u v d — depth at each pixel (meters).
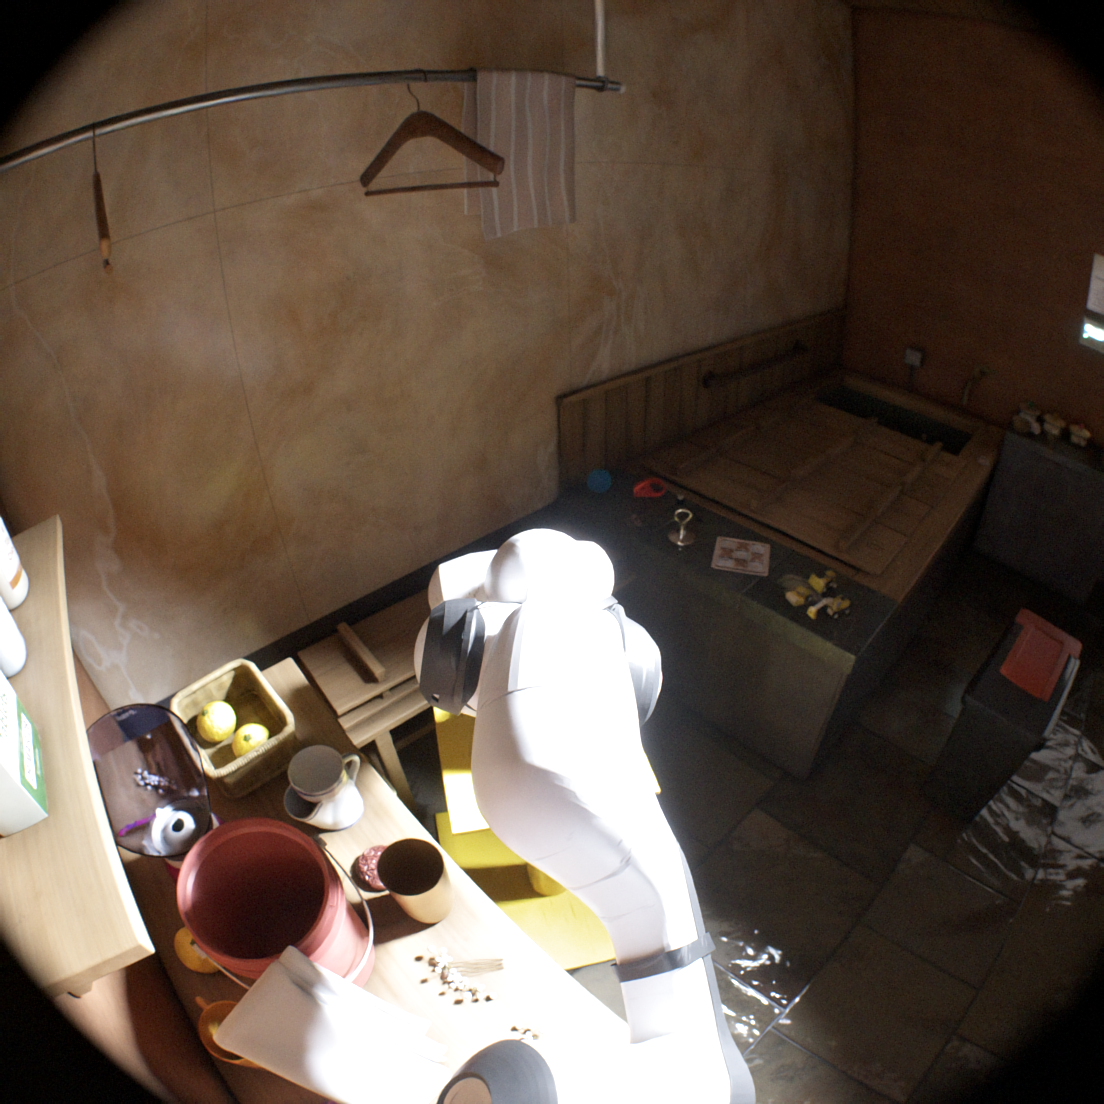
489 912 0.649
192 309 0.991
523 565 0.585
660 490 1.948
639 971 0.312
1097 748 1.487
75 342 0.838
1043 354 2.140
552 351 1.690
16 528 0.859
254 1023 0.349
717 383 2.192
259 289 1.075
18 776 0.280
